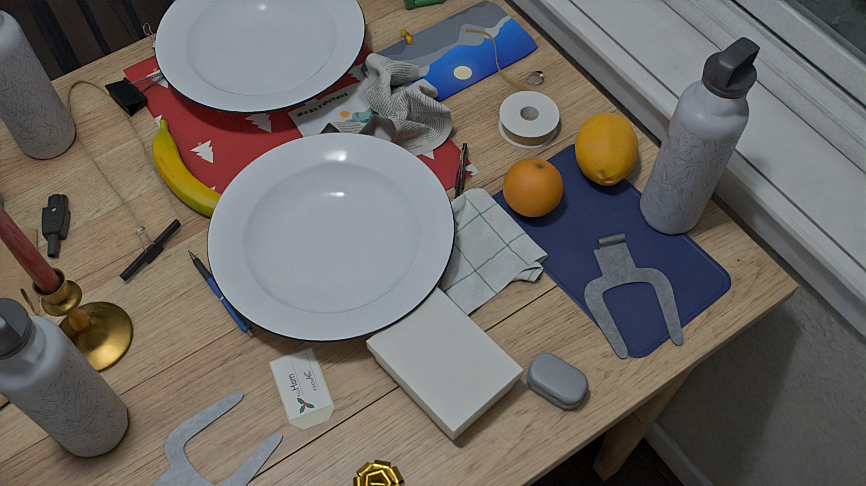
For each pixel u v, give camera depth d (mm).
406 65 1096
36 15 1224
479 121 1100
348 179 1023
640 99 1106
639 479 1600
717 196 1087
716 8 1088
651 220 995
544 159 1067
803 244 952
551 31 1208
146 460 868
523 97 1090
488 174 1055
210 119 1108
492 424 885
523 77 1140
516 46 1166
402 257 968
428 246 948
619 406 893
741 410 1300
